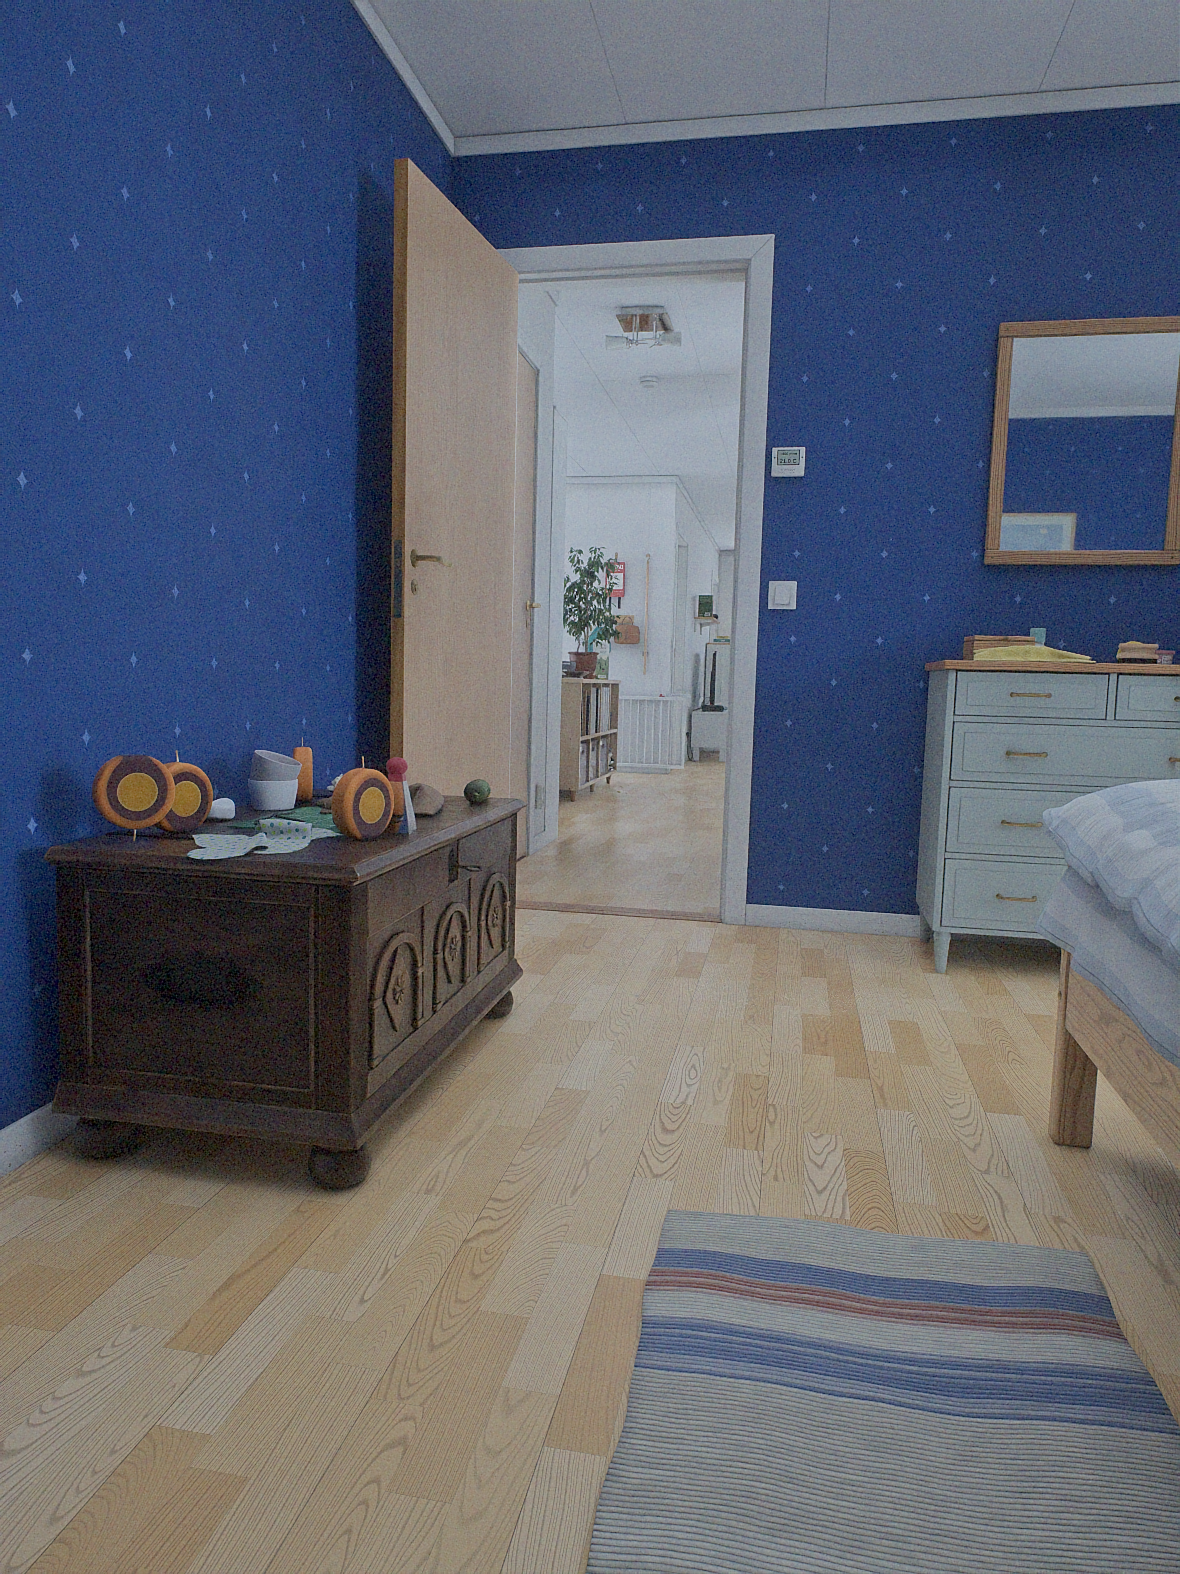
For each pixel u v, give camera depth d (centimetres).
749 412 324.3
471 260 299.6
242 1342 121.9
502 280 321.7
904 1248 144.3
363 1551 93.3
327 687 265.1
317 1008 155.2
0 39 150.5
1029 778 277.9
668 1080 205.8
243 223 216.3
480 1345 122.5
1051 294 305.7
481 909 216.1
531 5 268.1
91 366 172.7
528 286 342.3
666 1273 136.7
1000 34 274.8
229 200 210.8
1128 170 298.7
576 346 540.8
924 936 323.2
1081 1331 126.6
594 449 780.3
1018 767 277.9
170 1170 163.3
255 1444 105.9
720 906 346.8
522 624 437.7
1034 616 315.1
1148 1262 144.3
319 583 258.0
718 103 311.0
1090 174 300.7
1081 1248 147.5
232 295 213.5
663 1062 215.4
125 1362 117.9
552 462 474.7
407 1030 177.9
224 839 169.1
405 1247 143.1
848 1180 166.0
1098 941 143.4
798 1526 96.6
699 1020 242.9
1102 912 145.1
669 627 882.5
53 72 161.1
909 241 311.8
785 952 307.0
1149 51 280.4
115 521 180.6
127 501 183.5
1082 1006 168.3
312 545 253.4
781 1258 141.5
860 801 330.3
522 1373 117.8
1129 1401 114.2
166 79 188.8
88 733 176.2
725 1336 124.0
